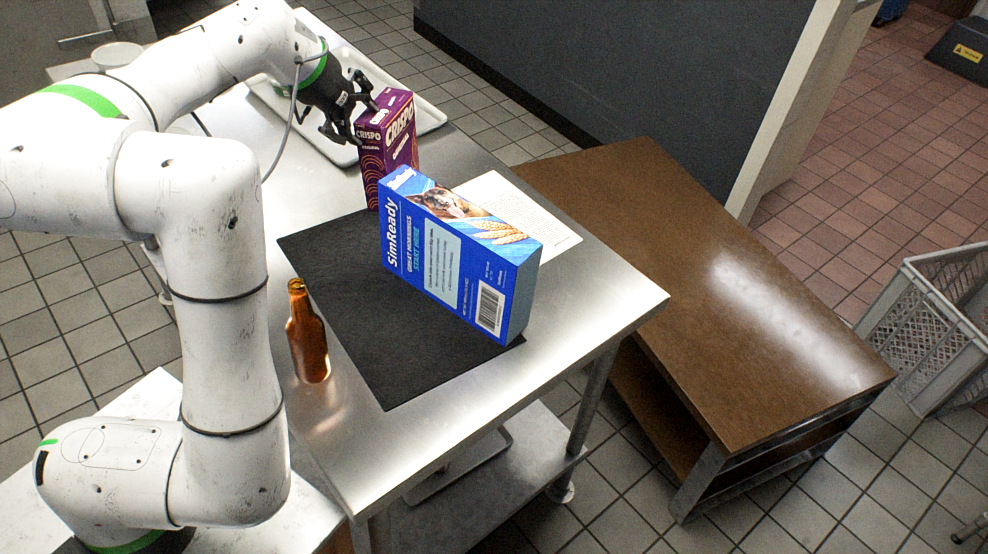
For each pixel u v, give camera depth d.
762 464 1.871
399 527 1.568
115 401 1.131
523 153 3.097
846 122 3.555
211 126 1.567
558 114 3.188
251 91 1.687
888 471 2.076
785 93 2.238
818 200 3.041
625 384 2.023
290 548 0.986
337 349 1.147
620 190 2.243
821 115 2.880
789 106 2.246
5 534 0.965
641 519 1.894
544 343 1.196
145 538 0.897
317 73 1.059
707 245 2.084
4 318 2.188
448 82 3.485
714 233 2.128
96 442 0.810
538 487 1.670
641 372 2.060
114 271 2.372
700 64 2.460
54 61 2.867
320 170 1.488
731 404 1.666
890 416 2.224
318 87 1.081
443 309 1.227
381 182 1.140
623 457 2.028
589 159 2.354
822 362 1.789
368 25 3.853
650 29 2.566
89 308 2.247
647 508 1.919
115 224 0.634
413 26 3.894
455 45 3.599
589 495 1.931
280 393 0.814
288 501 1.035
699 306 1.895
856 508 1.977
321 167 1.495
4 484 1.016
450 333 1.189
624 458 2.026
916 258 2.195
